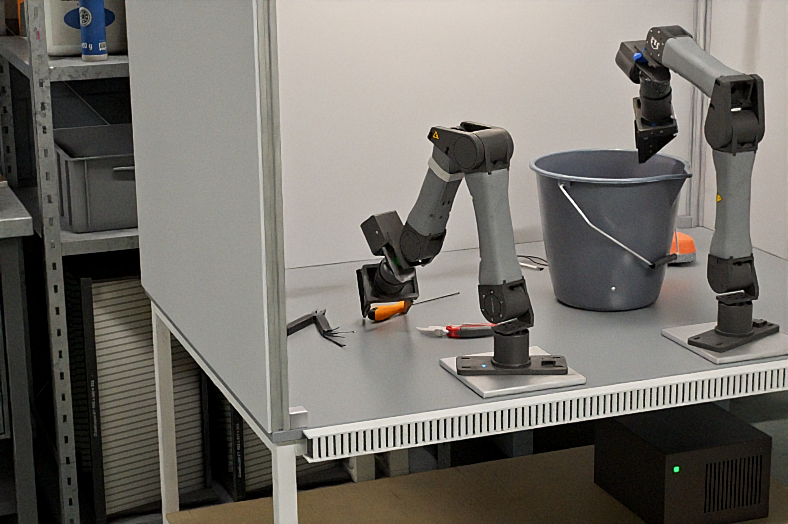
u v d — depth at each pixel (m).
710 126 2.789
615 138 3.628
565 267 3.065
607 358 2.803
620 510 3.386
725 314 2.841
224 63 2.487
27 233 3.381
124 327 3.593
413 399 2.612
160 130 2.977
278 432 2.479
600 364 2.771
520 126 3.534
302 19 3.297
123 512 3.678
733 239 2.814
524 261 3.449
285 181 3.367
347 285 3.283
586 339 2.910
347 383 2.693
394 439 2.524
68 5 3.473
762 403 4.661
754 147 2.789
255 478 3.789
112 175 3.517
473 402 2.594
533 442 4.385
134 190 3.543
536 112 3.540
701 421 3.390
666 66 2.914
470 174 2.668
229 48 2.449
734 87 2.793
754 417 4.551
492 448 4.346
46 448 4.124
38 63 3.336
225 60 2.479
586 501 3.434
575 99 3.567
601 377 2.705
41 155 3.383
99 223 3.531
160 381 3.329
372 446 2.513
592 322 3.011
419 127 3.448
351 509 3.409
